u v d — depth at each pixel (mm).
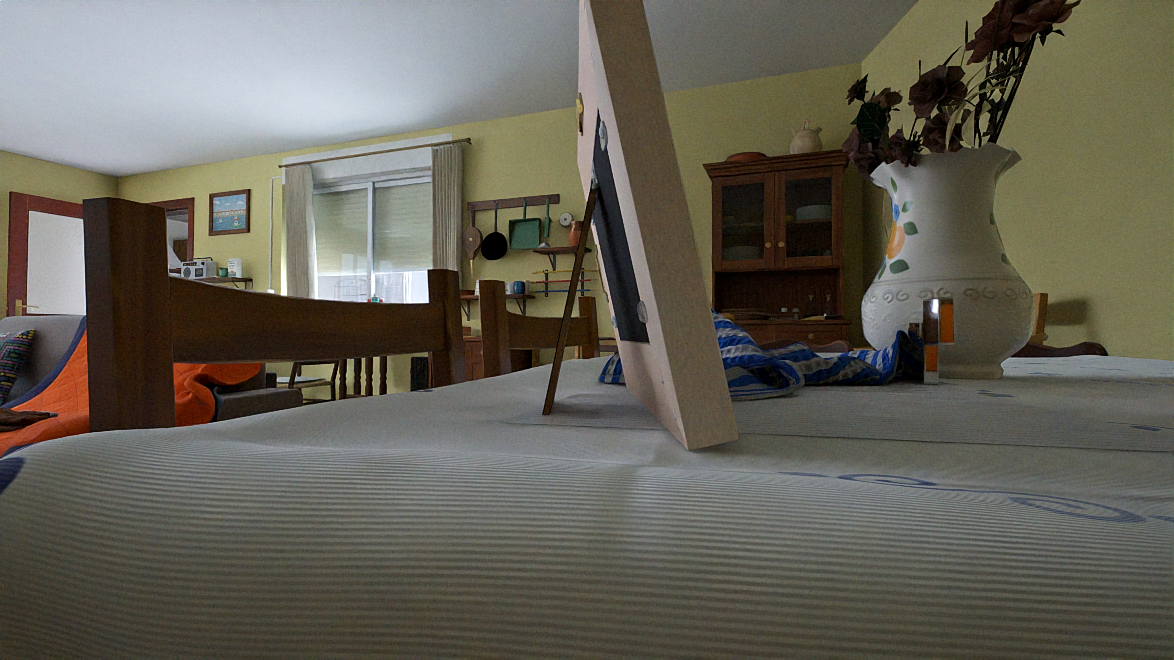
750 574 98
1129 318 1604
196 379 2058
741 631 93
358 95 3796
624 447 201
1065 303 1829
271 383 2453
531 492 122
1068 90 1819
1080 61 1773
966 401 346
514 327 881
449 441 207
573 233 3792
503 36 3040
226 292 410
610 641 97
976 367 535
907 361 488
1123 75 1624
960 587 91
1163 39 1507
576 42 3100
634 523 110
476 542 110
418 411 287
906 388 432
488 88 3681
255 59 3304
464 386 406
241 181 5152
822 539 102
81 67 3410
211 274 5127
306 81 3588
